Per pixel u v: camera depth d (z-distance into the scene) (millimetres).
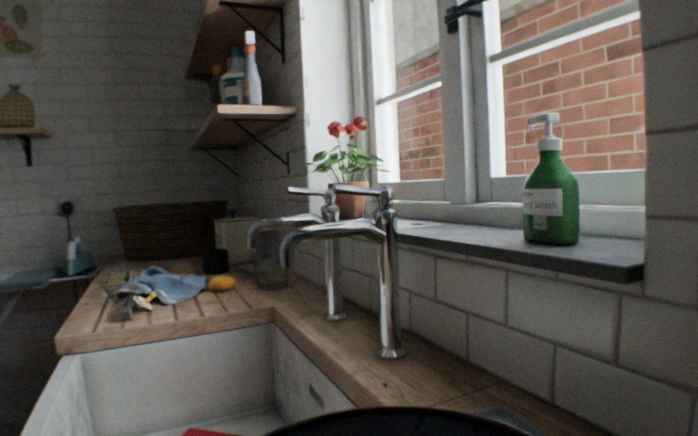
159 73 1982
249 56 1187
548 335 471
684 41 315
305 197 1196
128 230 1679
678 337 339
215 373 919
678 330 339
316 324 823
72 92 1827
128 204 1962
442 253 645
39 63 1761
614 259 393
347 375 603
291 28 1222
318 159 1038
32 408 1819
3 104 1609
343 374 617
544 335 476
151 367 861
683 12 312
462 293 608
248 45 1186
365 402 555
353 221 610
